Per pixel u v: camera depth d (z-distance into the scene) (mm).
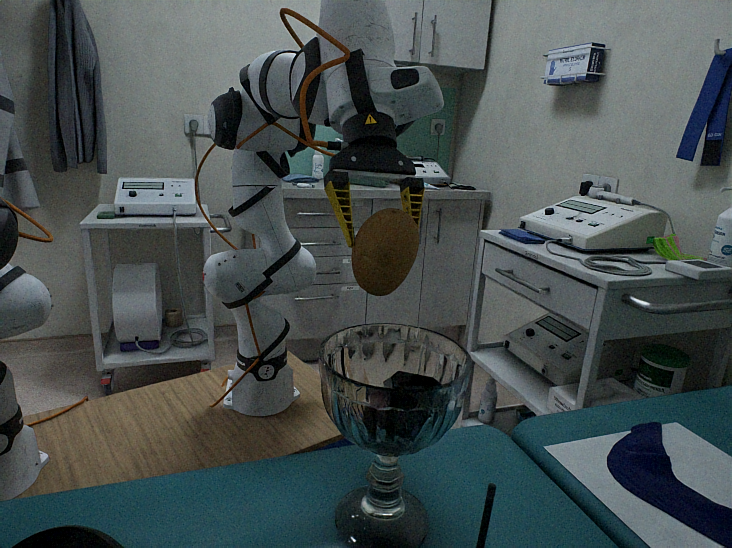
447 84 2615
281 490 697
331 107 562
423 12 2191
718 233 1214
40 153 2123
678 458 818
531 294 1348
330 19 576
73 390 2063
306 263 1139
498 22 2303
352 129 550
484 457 793
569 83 1824
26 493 899
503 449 816
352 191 2148
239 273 1069
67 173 2176
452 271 2474
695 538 654
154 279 2061
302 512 660
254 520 642
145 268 2097
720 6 1345
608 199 1519
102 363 1979
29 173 2131
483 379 2352
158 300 2333
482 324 2543
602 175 1757
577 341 1527
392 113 566
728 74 1301
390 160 560
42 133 2105
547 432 870
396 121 592
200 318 2484
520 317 2240
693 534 660
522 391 1426
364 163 546
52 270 2267
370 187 2251
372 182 2263
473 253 2484
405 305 2444
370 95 536
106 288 2364
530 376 1518
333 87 560
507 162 2283
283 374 1199
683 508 703
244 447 1059
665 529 666
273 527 633
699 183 1421
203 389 1275
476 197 2352
